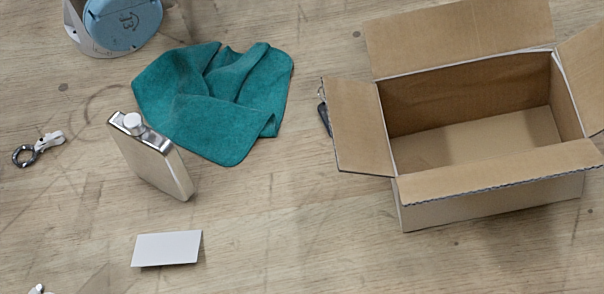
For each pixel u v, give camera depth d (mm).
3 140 1257
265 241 1138
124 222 1175
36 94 1286
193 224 1161
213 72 1231
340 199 1152
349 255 1116
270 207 1159
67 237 1175
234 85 1224
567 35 1223
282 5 1305
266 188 1172
